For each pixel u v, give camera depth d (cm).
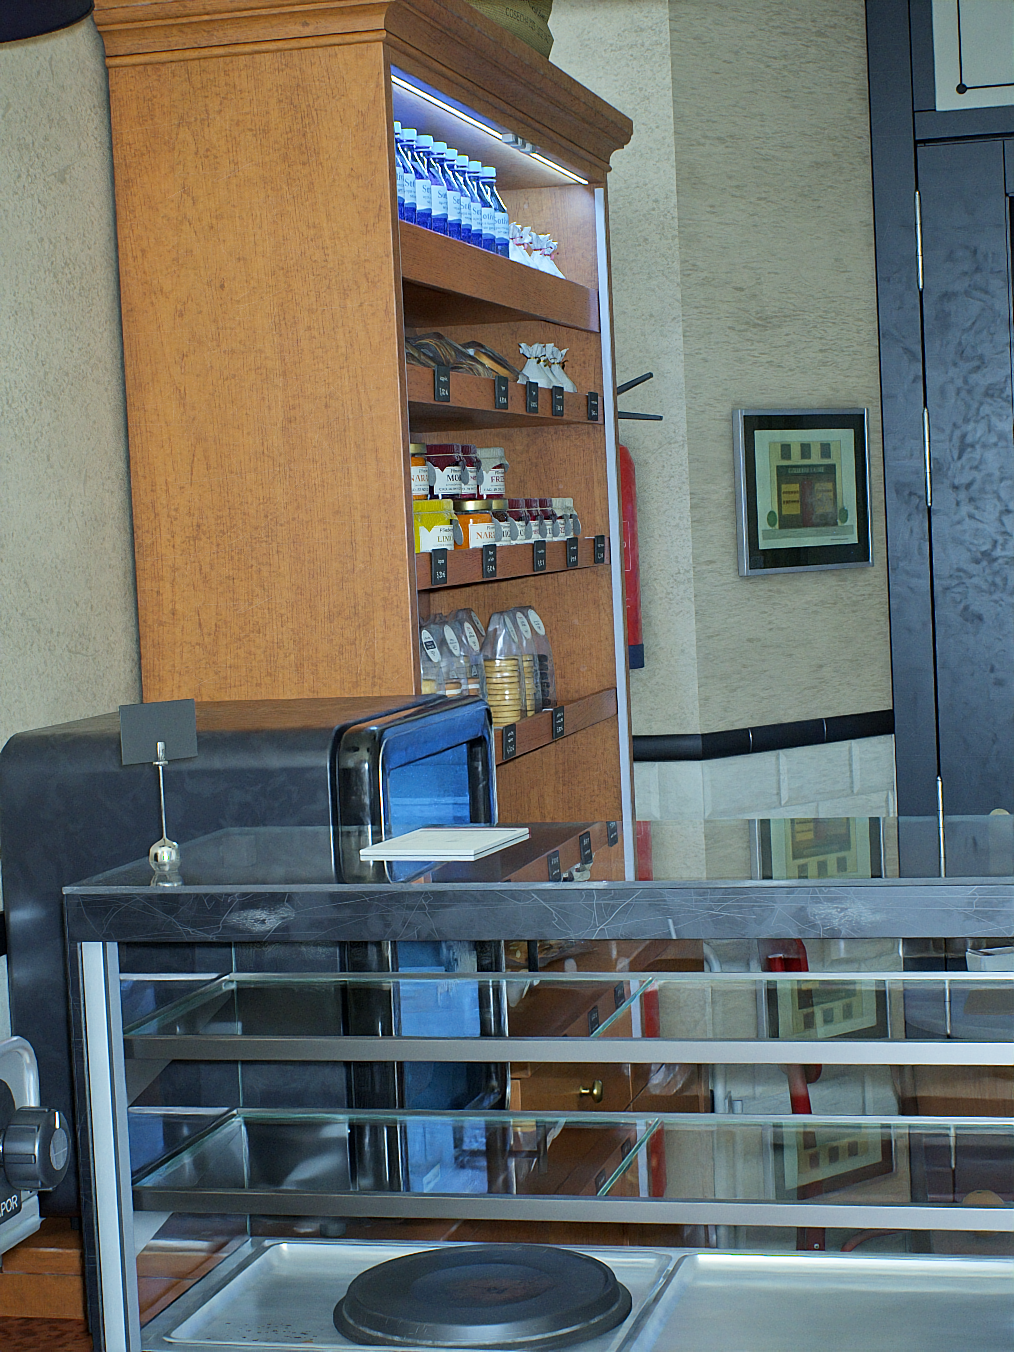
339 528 301.7
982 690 476.7
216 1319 225.8
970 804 478.8
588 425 419.6
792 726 462.0
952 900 190.1
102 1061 209.6
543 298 378.5
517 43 343.9
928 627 478.4
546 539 394.5
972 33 467.6
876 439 477.2
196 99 302.4
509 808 427.6
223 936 204.9
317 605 303.0
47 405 286.5
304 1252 243.0
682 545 445.6
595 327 413.7
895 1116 226.3
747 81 452.8
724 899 194.5
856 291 472.9
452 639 341.8
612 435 417.5
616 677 421.4
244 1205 211.1
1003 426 472.4
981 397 473.0
